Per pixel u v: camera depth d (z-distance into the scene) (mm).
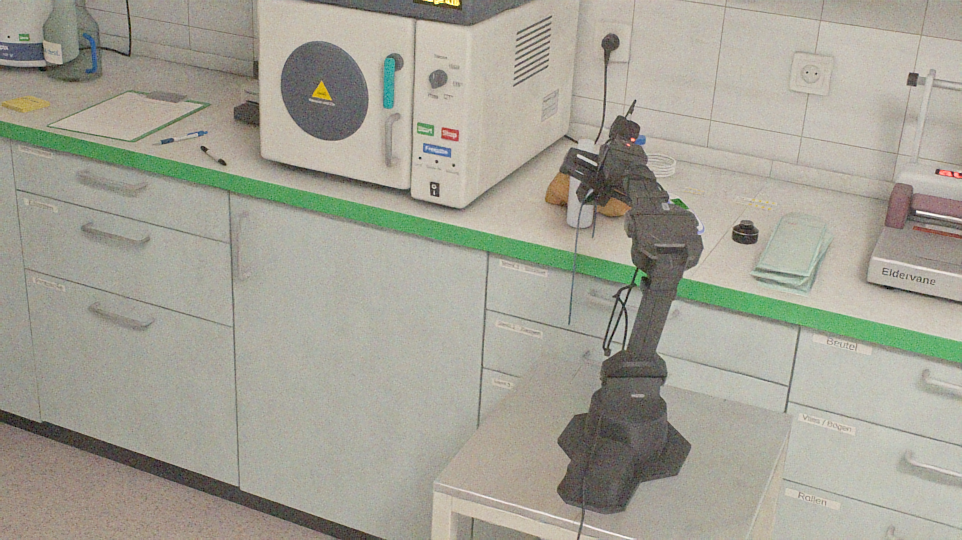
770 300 2163
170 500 3051
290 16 2420
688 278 2219
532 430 2090
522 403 2168
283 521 2997
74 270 2904
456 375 2538
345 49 2393
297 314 2661
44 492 3054
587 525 1856
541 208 2487
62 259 2908
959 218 2281
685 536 1843
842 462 2239
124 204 2762
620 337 2343
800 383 2219
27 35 3110
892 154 2605
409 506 2720
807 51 2604
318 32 2405
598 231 2394
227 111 2948
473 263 2424
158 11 3287
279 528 2971
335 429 2732
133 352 2917
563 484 1934
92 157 2723
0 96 2963
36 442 3250
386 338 2582
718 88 2714
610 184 2169
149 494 3069
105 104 2936
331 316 2623
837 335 2157
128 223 2777
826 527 2299
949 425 2128
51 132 2751
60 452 3214
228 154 2679
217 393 2847
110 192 2767
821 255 2299
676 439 2070
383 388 2633
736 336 2239
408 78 2360
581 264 2297
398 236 2477
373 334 2592
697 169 2747
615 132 2166
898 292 2209
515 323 2432
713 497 1939
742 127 2722
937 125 2545
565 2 2666
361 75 2393
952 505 2178
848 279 2249
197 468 2965
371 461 2720
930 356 2099
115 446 3168
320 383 2703
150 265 2794
